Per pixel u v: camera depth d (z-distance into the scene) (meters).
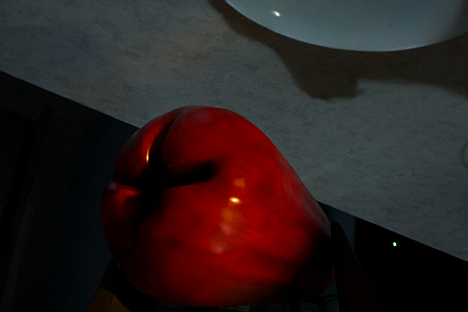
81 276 1.784
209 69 0.330
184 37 0.313
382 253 1.925
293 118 0.356
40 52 0.335
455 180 0.386
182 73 0.336
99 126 2.108
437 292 1.984
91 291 1.685
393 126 0.350
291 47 0.309
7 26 0.320
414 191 0.403
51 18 0.312
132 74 0.341
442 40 0.208
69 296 1.813
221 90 0.343
